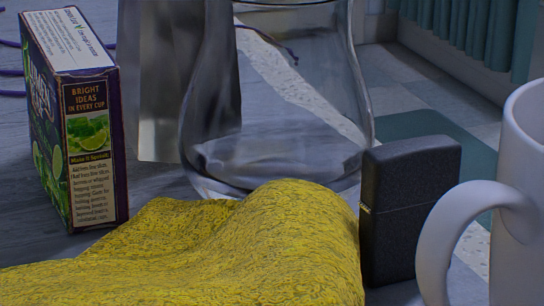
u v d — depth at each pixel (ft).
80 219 1.488
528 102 1.105
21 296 1.231
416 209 1.360
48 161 1.534
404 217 1.357
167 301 1.080
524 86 1.094
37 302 1.182
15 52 2.138
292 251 1.178
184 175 1.670
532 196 0.983
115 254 1.429
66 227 1.494
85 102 1.421
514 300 1.041
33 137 1.647
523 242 0.999
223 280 1.184
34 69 1.527
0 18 2.321
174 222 1.497
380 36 10.336
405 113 8.798
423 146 1.336
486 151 8.177
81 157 1.450
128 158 1.720
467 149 8.203
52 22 1.583
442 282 0.963
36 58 1.507
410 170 1.331
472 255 1.490
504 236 1.039
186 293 1.097
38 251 1.459
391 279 1.389
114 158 1.472
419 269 0.981
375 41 10.337
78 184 1.465
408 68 9.769
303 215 1.286
